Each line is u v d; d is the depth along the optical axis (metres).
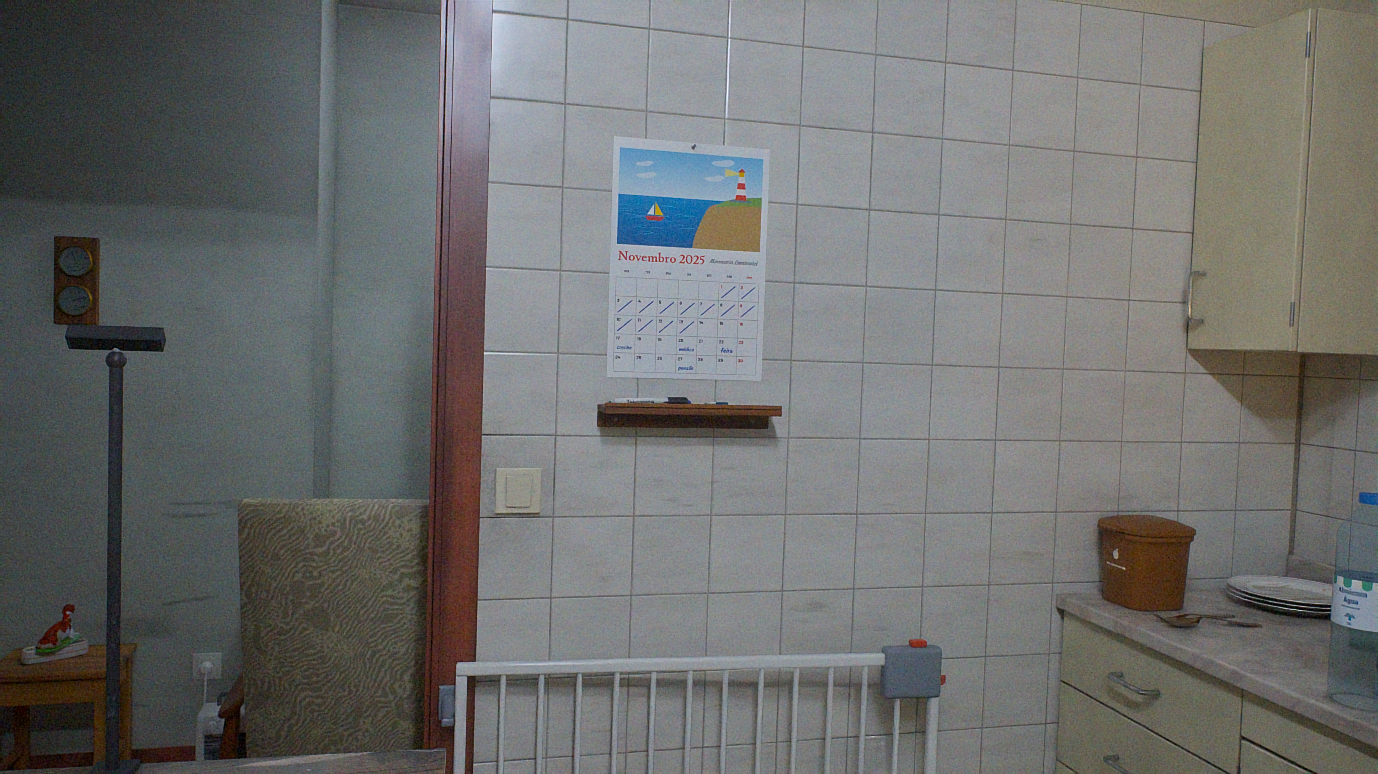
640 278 1.840
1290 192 1.878
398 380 3.686
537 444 1.811
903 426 1.987
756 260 1.894
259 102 3.065
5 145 2.904
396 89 3.635
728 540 1.909
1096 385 2.092
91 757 3.031
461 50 1.739
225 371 3.078
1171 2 2.091
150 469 3.040
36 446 2.961
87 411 2.990
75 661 2.805
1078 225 2.064
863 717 1.889
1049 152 2.038
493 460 1.793
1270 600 1.991
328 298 3.471
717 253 1.874
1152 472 2.136
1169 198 2.113
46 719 3.003
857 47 1.925
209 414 3.073
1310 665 1.646
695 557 1.894
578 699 1.790
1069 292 2.065
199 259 3.045
